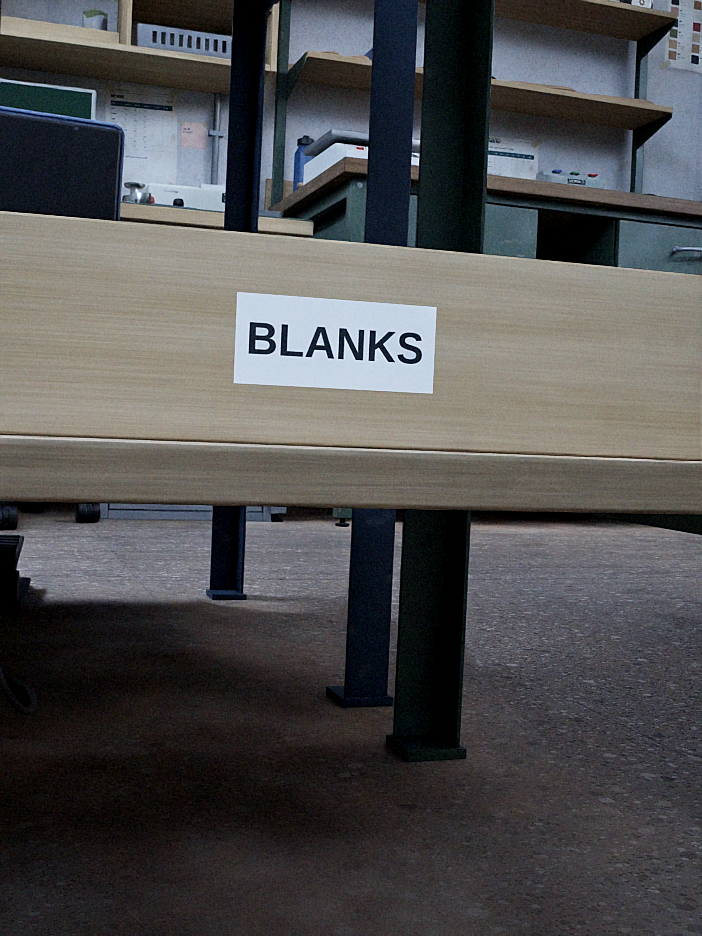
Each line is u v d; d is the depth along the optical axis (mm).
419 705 870
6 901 558
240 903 570
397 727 865
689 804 755
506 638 1340
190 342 365
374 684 990
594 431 408
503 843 670
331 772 794
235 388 370
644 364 412
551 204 2841
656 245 2942
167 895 575
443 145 852
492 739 898
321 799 736
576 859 649
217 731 886
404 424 387
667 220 2951
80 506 2504
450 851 654
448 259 389
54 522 2499
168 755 817
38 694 975
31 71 3171
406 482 352
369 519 981
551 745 887
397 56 967
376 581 986
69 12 3195
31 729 866
